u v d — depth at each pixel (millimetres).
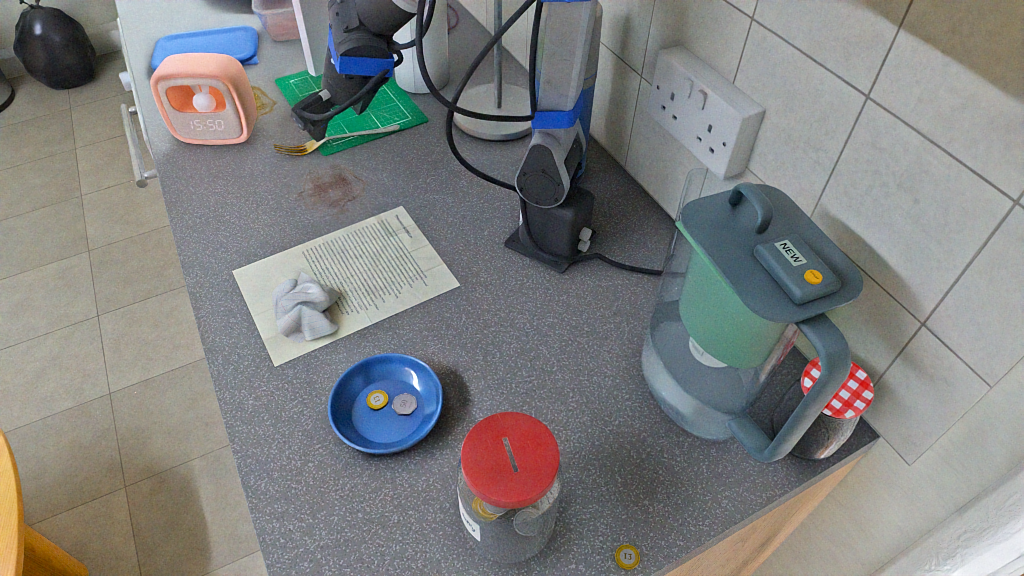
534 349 764
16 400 1731
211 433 1685
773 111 675
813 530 874
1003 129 474
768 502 649
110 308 1941
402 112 1052
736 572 930
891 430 680
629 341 773
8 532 1082
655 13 786
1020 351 522
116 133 2489
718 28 702
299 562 603
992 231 510
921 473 670
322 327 760
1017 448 559
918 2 498
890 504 726
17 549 1066
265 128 1024
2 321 1901
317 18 1053
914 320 608
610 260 842
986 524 596
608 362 754
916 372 626
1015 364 533
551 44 644
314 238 872
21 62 2569
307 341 764
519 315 795
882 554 765
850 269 523
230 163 969
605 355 760
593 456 679
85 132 2493
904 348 629
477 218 901
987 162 494
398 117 1043
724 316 566
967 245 533
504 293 817
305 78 1112
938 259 563
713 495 653
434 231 884
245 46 1164
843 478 784
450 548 615
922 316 598
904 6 509
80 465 1617
